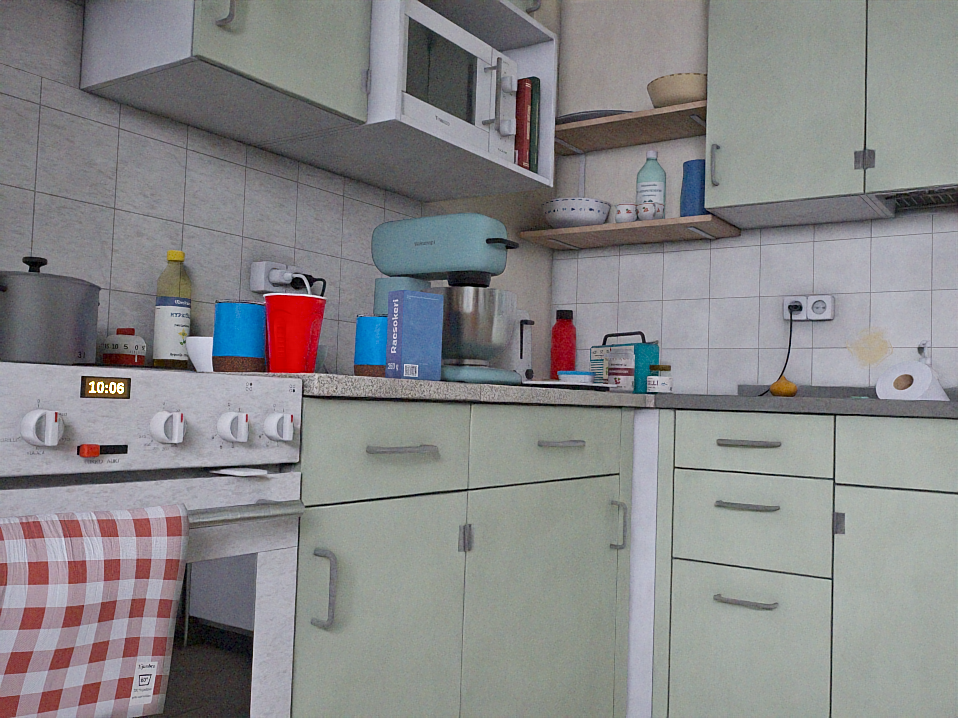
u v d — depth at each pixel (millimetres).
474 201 2611
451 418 1510
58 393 936
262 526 1157
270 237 1958
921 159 2076
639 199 2713
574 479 1870
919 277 2350
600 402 1920
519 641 1689
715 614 2022
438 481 1480
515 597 1677
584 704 1904
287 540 1193
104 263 1630
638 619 2128
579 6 2994
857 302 2434
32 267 1325
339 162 2027
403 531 1405
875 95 2142
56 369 934
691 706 2040
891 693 1808
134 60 1503
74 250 1582
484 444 1591
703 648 2033
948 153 2044
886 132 2123
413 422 1426
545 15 2946
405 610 1410
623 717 2061
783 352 2538
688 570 2064
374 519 1349
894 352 2374
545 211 2783
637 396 2075
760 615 1965
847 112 2176
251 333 1384
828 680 1878
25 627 810
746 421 2008
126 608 900
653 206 2558
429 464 1460
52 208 1549
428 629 1458
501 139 2062
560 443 1740
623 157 2868
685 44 2770
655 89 2587
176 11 1445
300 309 1337
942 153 2052
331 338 2114
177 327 1649
